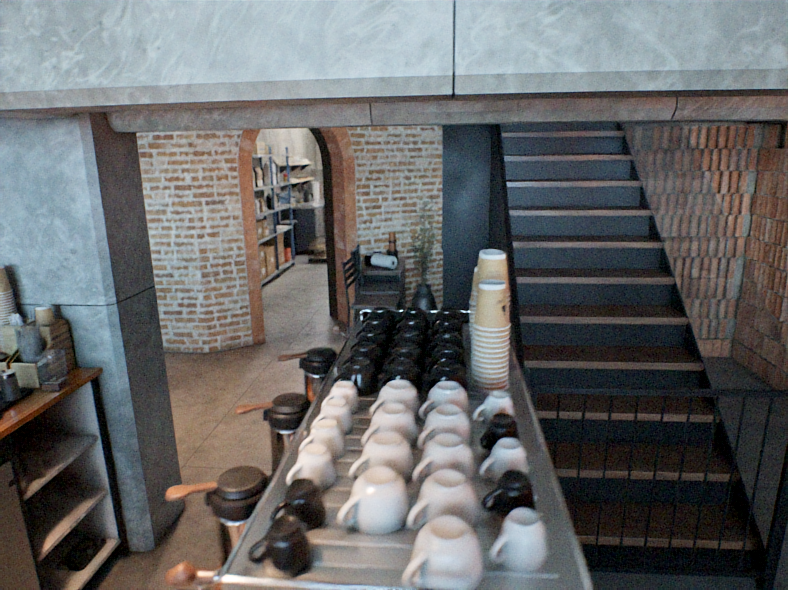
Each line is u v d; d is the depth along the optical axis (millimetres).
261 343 5542
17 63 1398
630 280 3359
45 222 2241
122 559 2584
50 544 2119
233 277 5253
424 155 5999
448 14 1274
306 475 834
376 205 5839
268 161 8215
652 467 2630
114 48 1365
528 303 3478
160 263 5113
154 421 2653
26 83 1409
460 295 4092
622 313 3247
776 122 4112
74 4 1347
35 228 2252
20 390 2146
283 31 1318
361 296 4442
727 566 2429
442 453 834
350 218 5721
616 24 1245
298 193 11340
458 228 3965
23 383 2175
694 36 1235
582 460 2705
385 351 1370
